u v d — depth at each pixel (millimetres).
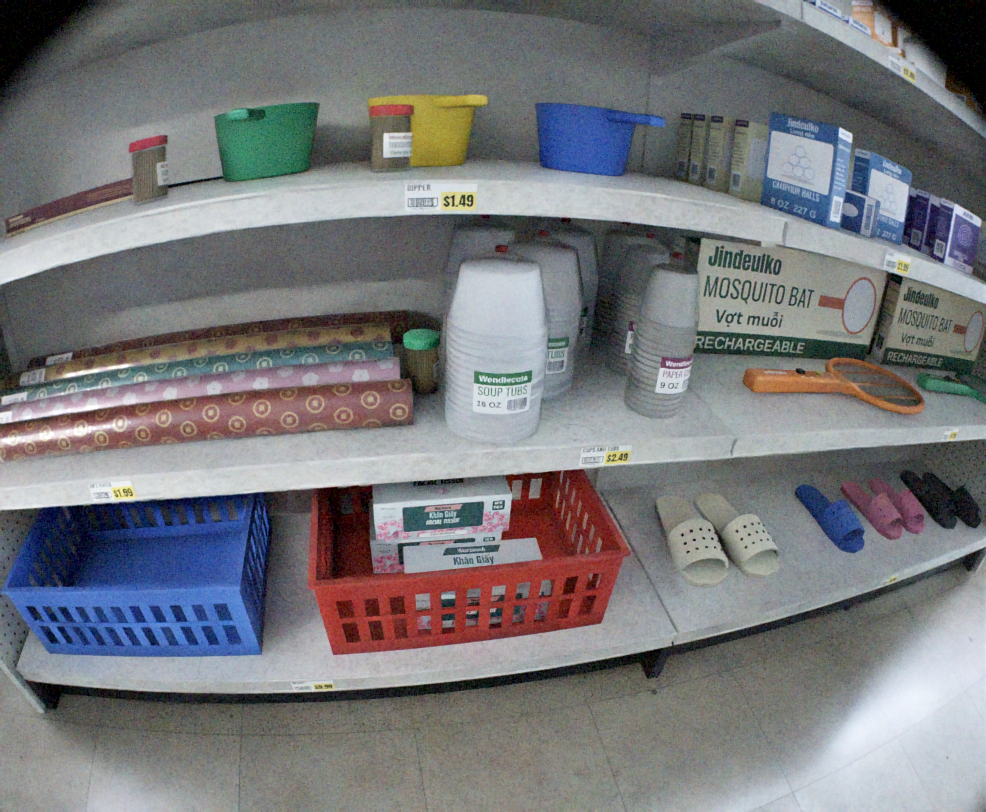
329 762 816
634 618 918
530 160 798
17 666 691
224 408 609
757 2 364
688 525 1029
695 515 1128
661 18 545
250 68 619
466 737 878
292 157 575
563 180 517
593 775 818
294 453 624
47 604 669
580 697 951
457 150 612
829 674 960
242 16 521
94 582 886
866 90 570
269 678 781
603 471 1189
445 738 874
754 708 912
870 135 802
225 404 611
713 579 972
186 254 774
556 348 705
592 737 881
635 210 507
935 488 1172
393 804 763
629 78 726
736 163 650
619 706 934
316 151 729
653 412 718
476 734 883
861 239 552
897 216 656
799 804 726
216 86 622
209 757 786
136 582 903
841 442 754
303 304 873
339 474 627
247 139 533
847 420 771
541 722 907
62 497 564
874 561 1030
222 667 785
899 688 901
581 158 629
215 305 838
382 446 642
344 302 886
